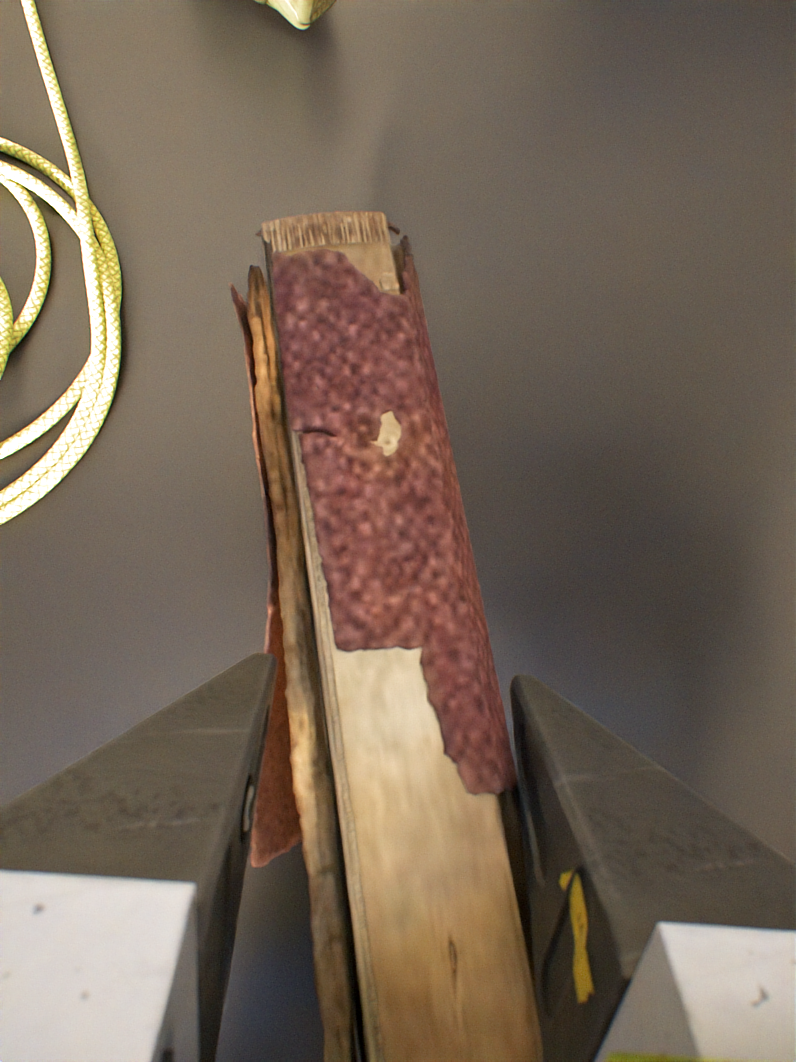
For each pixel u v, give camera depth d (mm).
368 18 274
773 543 228
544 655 213
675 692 213
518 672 211
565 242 253
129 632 206
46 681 201
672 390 240
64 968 57
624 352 243
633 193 261
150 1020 55
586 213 257
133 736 99
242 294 238
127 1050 53
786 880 85
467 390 235
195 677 204
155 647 206
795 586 225
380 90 265
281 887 191
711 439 236
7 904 61
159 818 84
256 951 187
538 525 224
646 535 225
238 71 263
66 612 206
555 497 227
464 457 228
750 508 231
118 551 212
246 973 185
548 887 99
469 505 224
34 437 217
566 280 249
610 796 97
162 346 231
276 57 266
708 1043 59
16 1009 55
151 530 215
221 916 90
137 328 232
